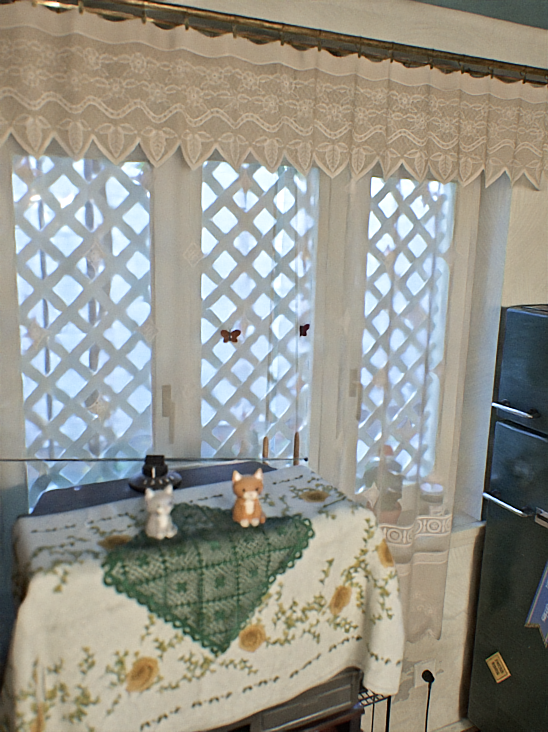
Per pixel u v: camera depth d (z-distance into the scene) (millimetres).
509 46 1973
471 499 2341
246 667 1187
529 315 1992
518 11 1817
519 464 2066
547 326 1936
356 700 1343
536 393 1989
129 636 1071
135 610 1067
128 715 1098
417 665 2293
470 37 1905
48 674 1038
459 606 2346
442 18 1844
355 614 1304
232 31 1519
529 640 2079
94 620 1034
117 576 1039
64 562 1033
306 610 1222
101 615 1039
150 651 1096
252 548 1149
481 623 2266
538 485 2005
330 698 1311
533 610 2052
